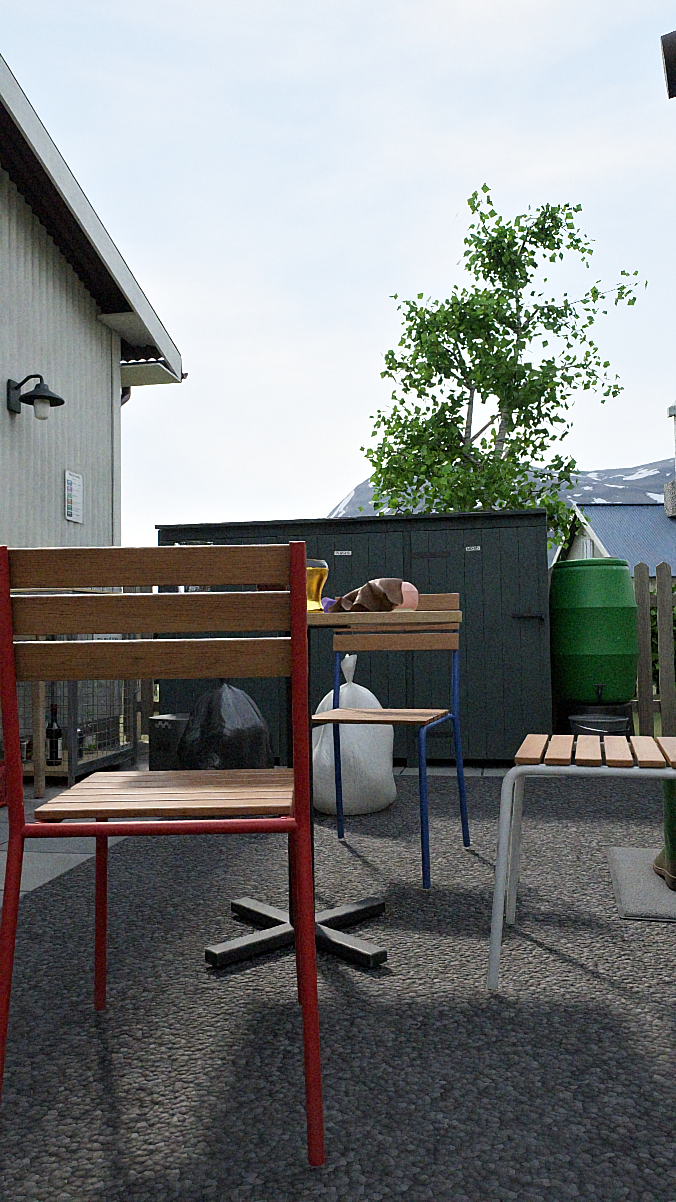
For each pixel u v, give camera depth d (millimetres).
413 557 4398
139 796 1298
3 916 1154
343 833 2856
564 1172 1093
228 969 1775
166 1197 1057
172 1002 1620
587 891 2264
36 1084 1330
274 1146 1159
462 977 1715
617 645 4576
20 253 4606
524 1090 1290
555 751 1706
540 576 4295
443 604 2742
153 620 1164
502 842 1641
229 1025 1520
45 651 1166
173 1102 1272
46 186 4635
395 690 4390
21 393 4577
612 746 1766
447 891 2284
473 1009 1569
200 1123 1216
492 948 1633
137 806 1222
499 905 1635
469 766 4387
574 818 3142
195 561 1155
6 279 4455
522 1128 1191
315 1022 1132
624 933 1947
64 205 4778
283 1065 1376
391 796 3317
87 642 1167
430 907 2154
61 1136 1190
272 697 4512
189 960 1828
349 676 3398
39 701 3709
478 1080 1321
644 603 5052
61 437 5007
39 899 2272
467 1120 1213
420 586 4387
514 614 4274
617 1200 1038
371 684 4415
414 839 2863
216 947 1799
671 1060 1372
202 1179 1091
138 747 5354
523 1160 1119
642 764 1579
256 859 2641
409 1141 1165
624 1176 1083
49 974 1764
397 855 2661
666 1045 1422
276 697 4508
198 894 2293
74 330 5191
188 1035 1485
